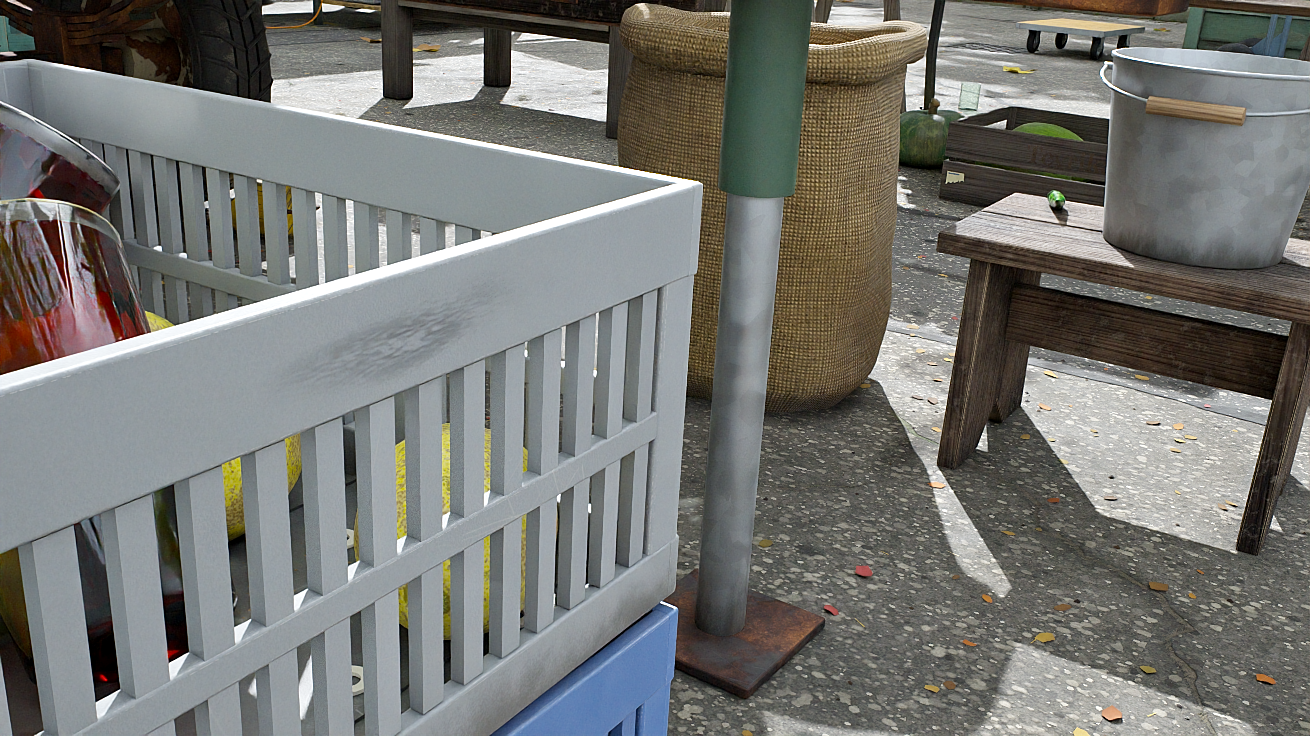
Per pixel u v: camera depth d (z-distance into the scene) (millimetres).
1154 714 1016
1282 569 1262
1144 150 1274
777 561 1221
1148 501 1396
